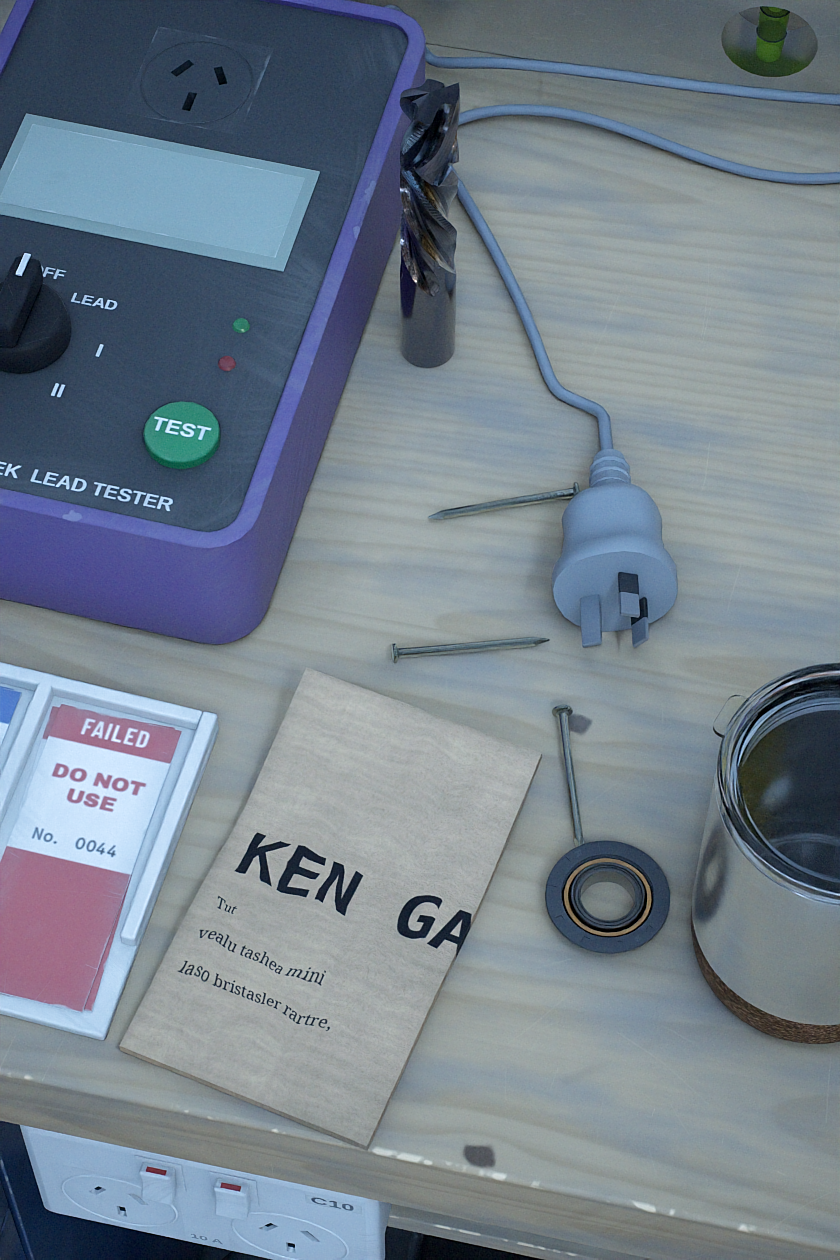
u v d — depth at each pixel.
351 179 0.928
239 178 0.927
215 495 0.858
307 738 0.864
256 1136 0.813
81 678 0.890
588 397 0.952
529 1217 0.819
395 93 0.946
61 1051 0.820
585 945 0.831
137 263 0.908
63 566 0.874
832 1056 0.820
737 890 0.763
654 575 0.879
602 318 0.971
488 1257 1.376
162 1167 0.862
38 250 0.911
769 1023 0.809
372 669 0.892
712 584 0.911
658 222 0.995
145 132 0.939
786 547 0.919
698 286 0.979
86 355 0.887
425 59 1.026
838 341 0.966
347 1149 0.806
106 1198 0.901
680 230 0.993
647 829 0.861
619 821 0.863
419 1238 1.313
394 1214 1.070
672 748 0.877
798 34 1.028
